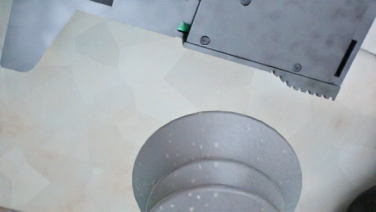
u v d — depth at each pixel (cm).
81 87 19.3
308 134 20.6
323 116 20.3
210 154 8.4
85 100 19.5
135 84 19.3
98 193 21.3
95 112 19.7
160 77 19.3
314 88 17.7
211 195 7.6
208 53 16.9
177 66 19.1
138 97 19.6
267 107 20.0
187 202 7.6
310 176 21.5
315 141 20.8
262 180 8.2
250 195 7.6
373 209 20.3
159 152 8.7
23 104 19.4
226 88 19.6
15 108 19.5
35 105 19.5
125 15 16.1
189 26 17.2
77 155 20.5
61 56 18.7
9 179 20.8
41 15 16.0
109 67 19.0
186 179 8.1
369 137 20.9
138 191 9.2
